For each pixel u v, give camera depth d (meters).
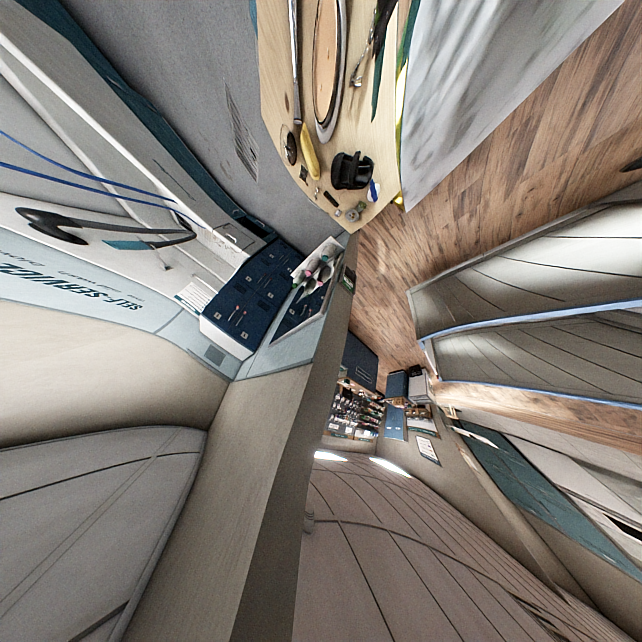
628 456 4.055
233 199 1.735
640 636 4.741
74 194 1.401
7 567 0.574
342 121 0.694
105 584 0.518
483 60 0.688
